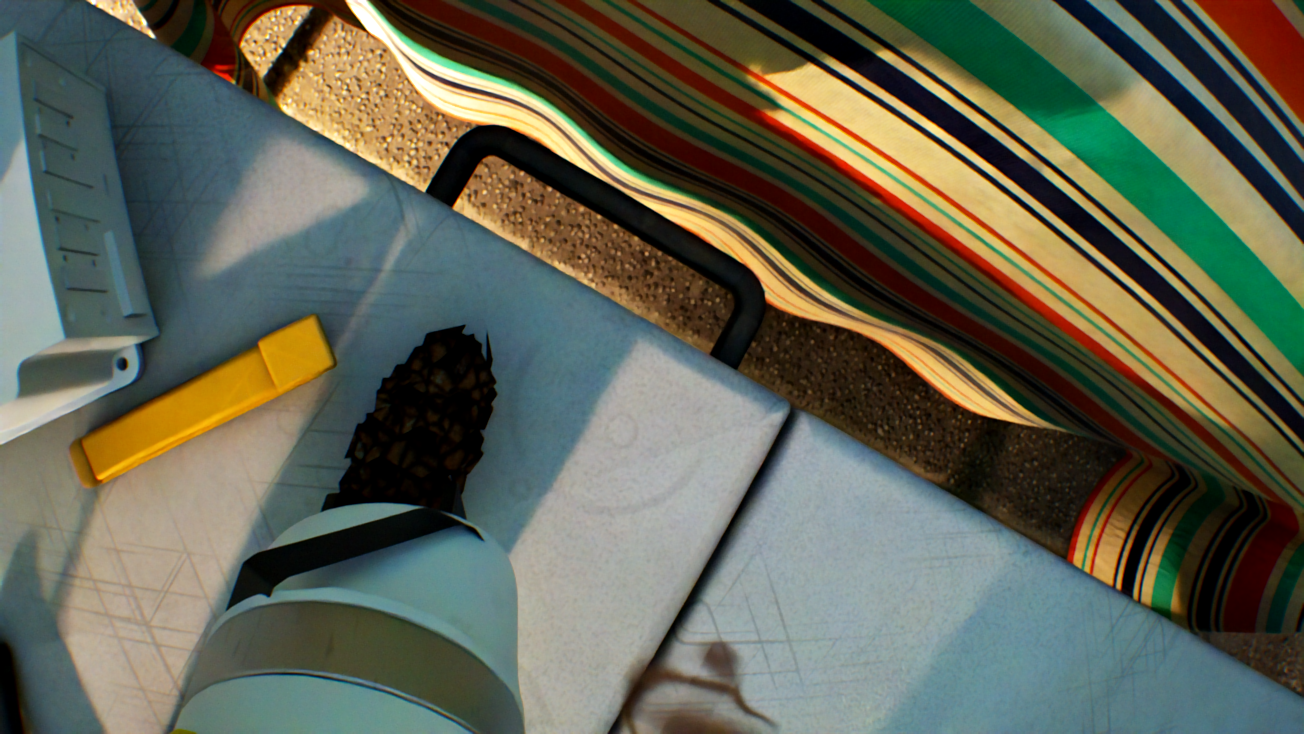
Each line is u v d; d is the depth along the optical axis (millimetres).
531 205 950
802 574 312
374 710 121
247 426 263
